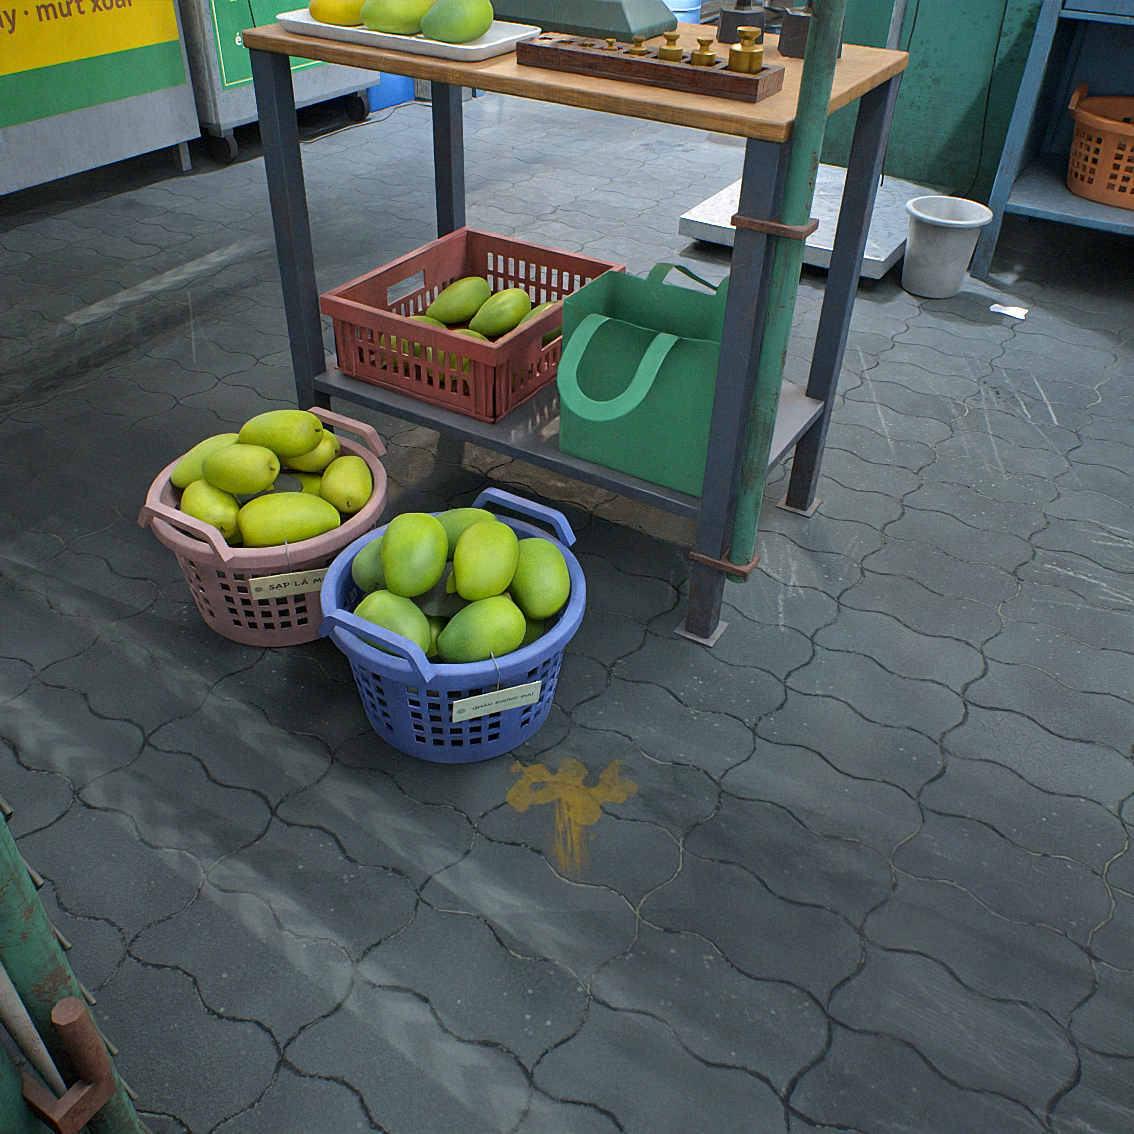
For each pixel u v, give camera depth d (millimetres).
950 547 1787
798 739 1420
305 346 1712
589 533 1794
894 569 1733
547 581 1326
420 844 1266
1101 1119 1024
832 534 1809
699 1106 1024
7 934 680
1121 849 1286
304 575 1428
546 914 1192
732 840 1282
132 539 1747
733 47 1197
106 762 1357
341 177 3317
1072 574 1734
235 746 1385
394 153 3538
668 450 1472
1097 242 3013
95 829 1271
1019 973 1148
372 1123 1004
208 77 3181
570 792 1336
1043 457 2036
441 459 1974
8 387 2157
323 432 1592
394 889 1214
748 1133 1005
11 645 1531
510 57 1353
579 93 1232
